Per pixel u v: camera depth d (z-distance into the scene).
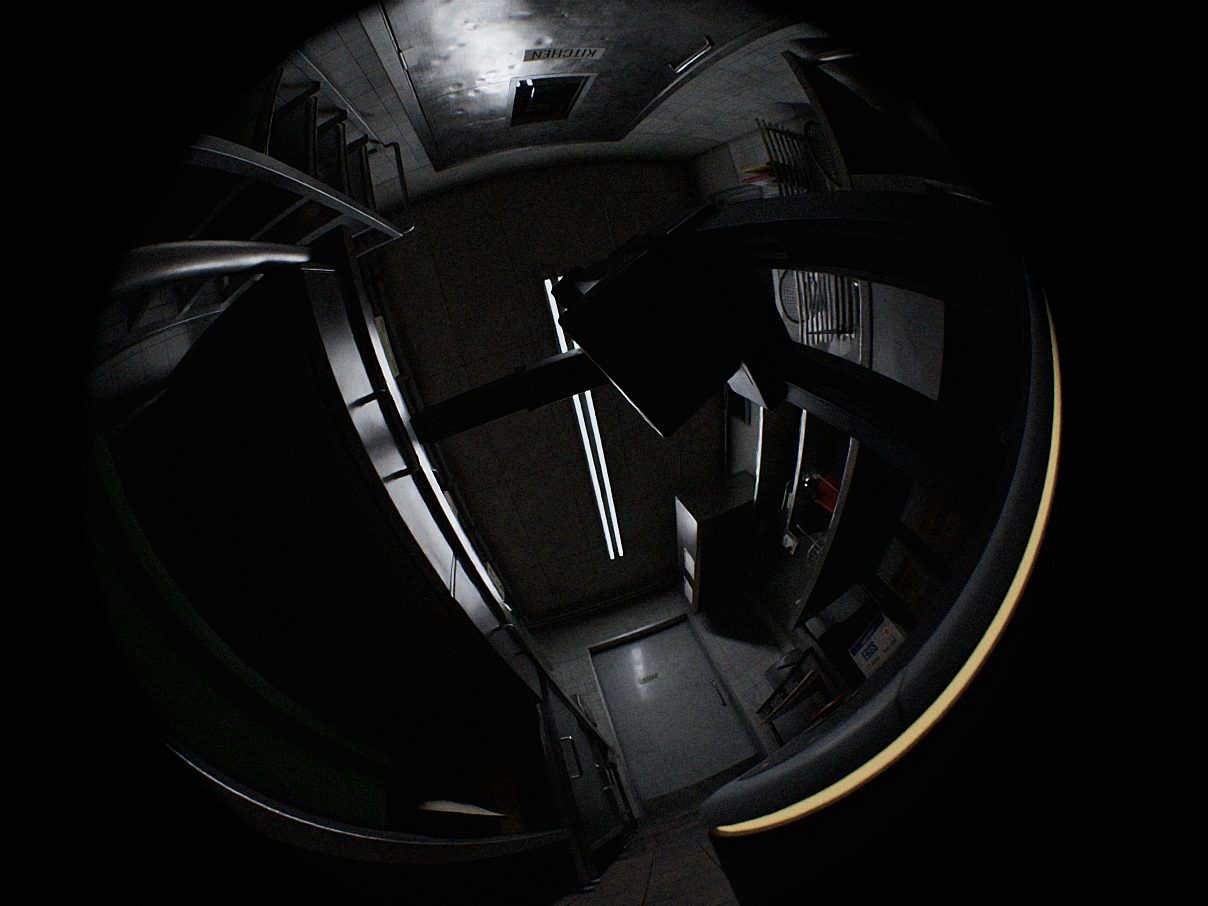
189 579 0.283
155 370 0.230
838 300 1.107
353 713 0.623
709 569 3.054
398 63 0.240
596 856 0.604
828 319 1.227
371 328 0.420
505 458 2.407
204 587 0.323
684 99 0.703
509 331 2.016
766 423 1.720
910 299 0.412
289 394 0.296
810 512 1.681
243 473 0.314
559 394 0.809
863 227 0.168
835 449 1.470
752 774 0.072
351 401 0.350
